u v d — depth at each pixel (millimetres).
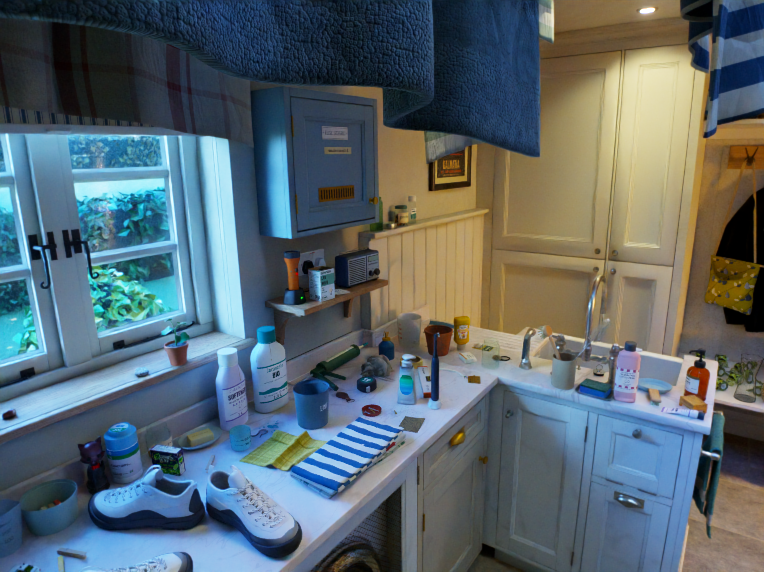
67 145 1377
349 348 2111
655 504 1701
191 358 1579
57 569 1028
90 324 1493
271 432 1569
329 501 1245
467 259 3007
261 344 1656
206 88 474
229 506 1138
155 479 1179
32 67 348
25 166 1298
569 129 2734
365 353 2197
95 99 408
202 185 1711
